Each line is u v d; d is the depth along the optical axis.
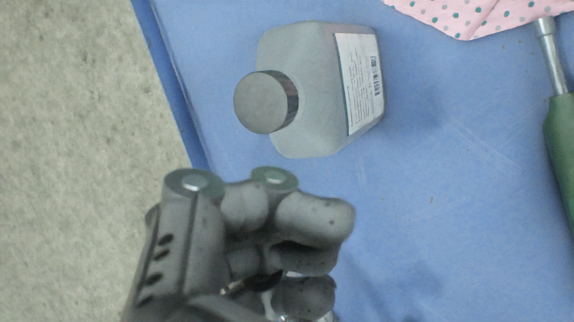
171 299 0.077
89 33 1.761
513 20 0.391
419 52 0.442
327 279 0.167
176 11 0.552
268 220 0.124
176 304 0.076
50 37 1.859
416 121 0.459
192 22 0.546
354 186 0.507
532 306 0.455
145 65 1.681
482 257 0.465
